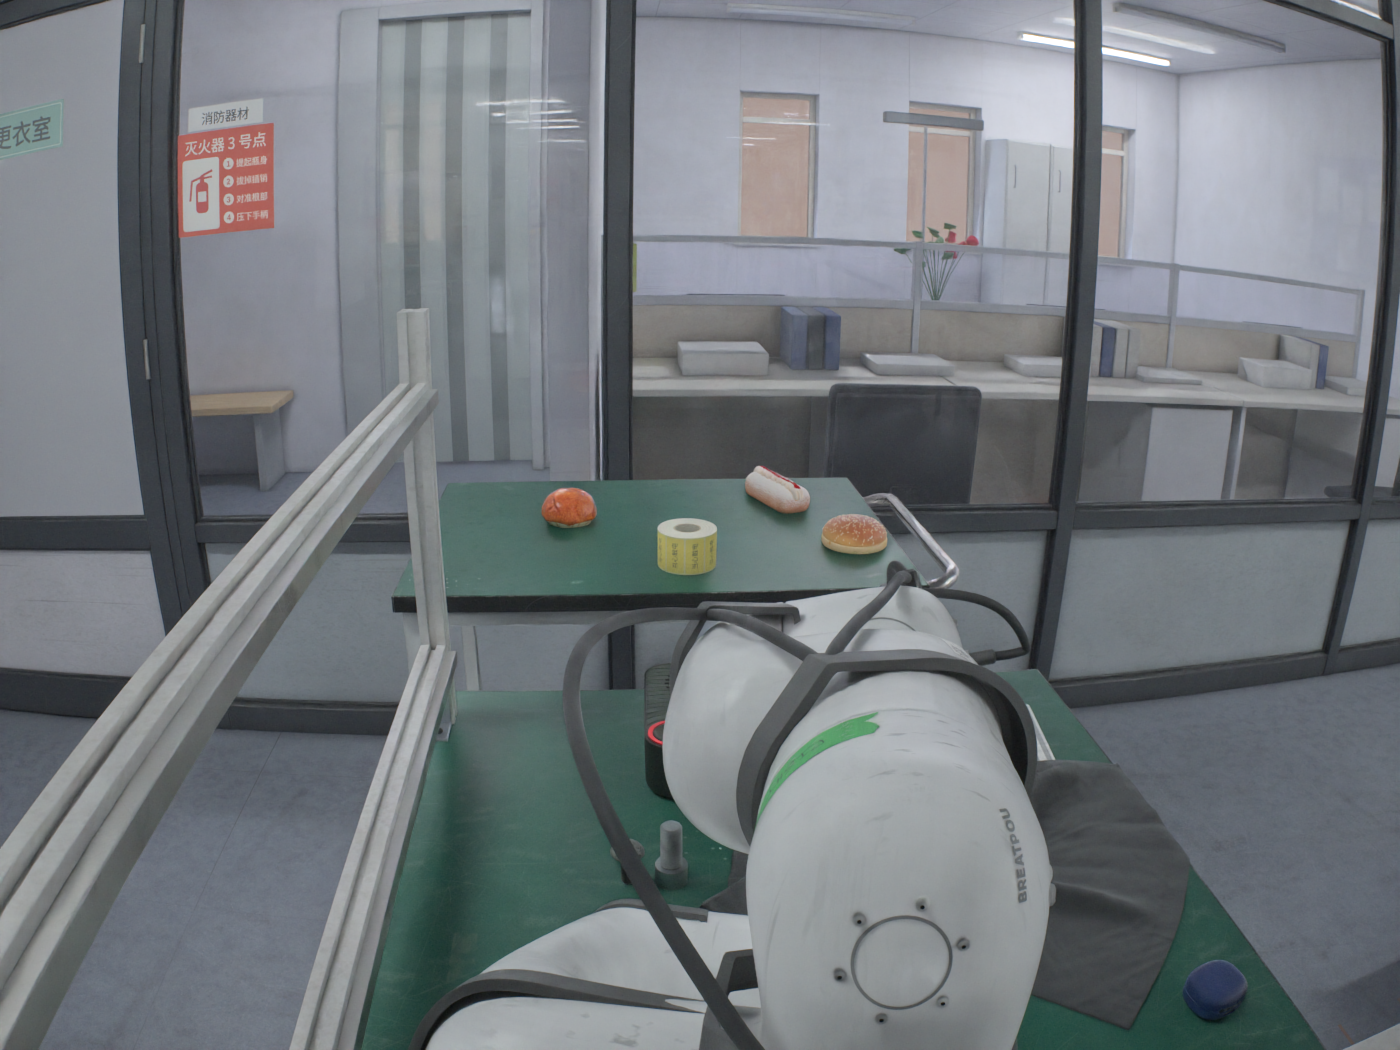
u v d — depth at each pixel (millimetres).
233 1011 1533
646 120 6788
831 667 298
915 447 2655
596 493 1999
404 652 2526
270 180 2122
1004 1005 201
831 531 1714
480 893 848
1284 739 2485
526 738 1116
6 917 229
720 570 1620
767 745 296
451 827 943
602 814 250
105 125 2001
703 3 6017
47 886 250
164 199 2069
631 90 2141
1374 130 4679
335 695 2548
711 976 217
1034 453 4075
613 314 2277
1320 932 1695
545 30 4369
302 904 1870
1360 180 4914
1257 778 2311
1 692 2420
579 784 1031
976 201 7242
